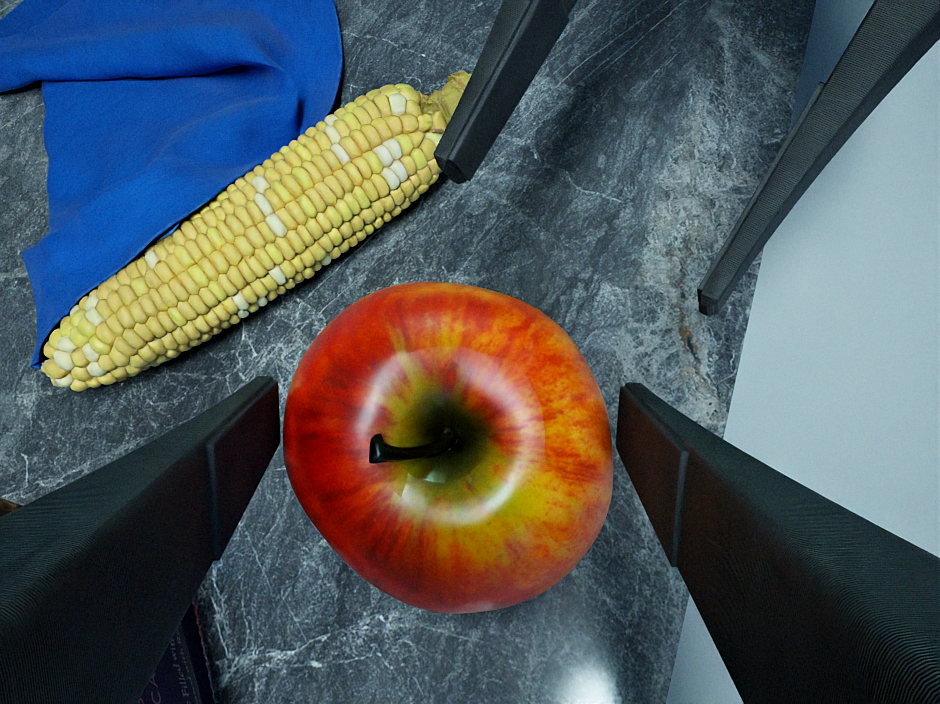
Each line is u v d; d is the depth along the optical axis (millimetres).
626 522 270
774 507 95
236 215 286
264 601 273
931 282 296
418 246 325
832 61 343
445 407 149
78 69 366
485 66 170
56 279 303
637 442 148
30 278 314
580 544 152
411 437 147
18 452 308
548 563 148
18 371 323
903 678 63
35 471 304
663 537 129
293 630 268
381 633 264
